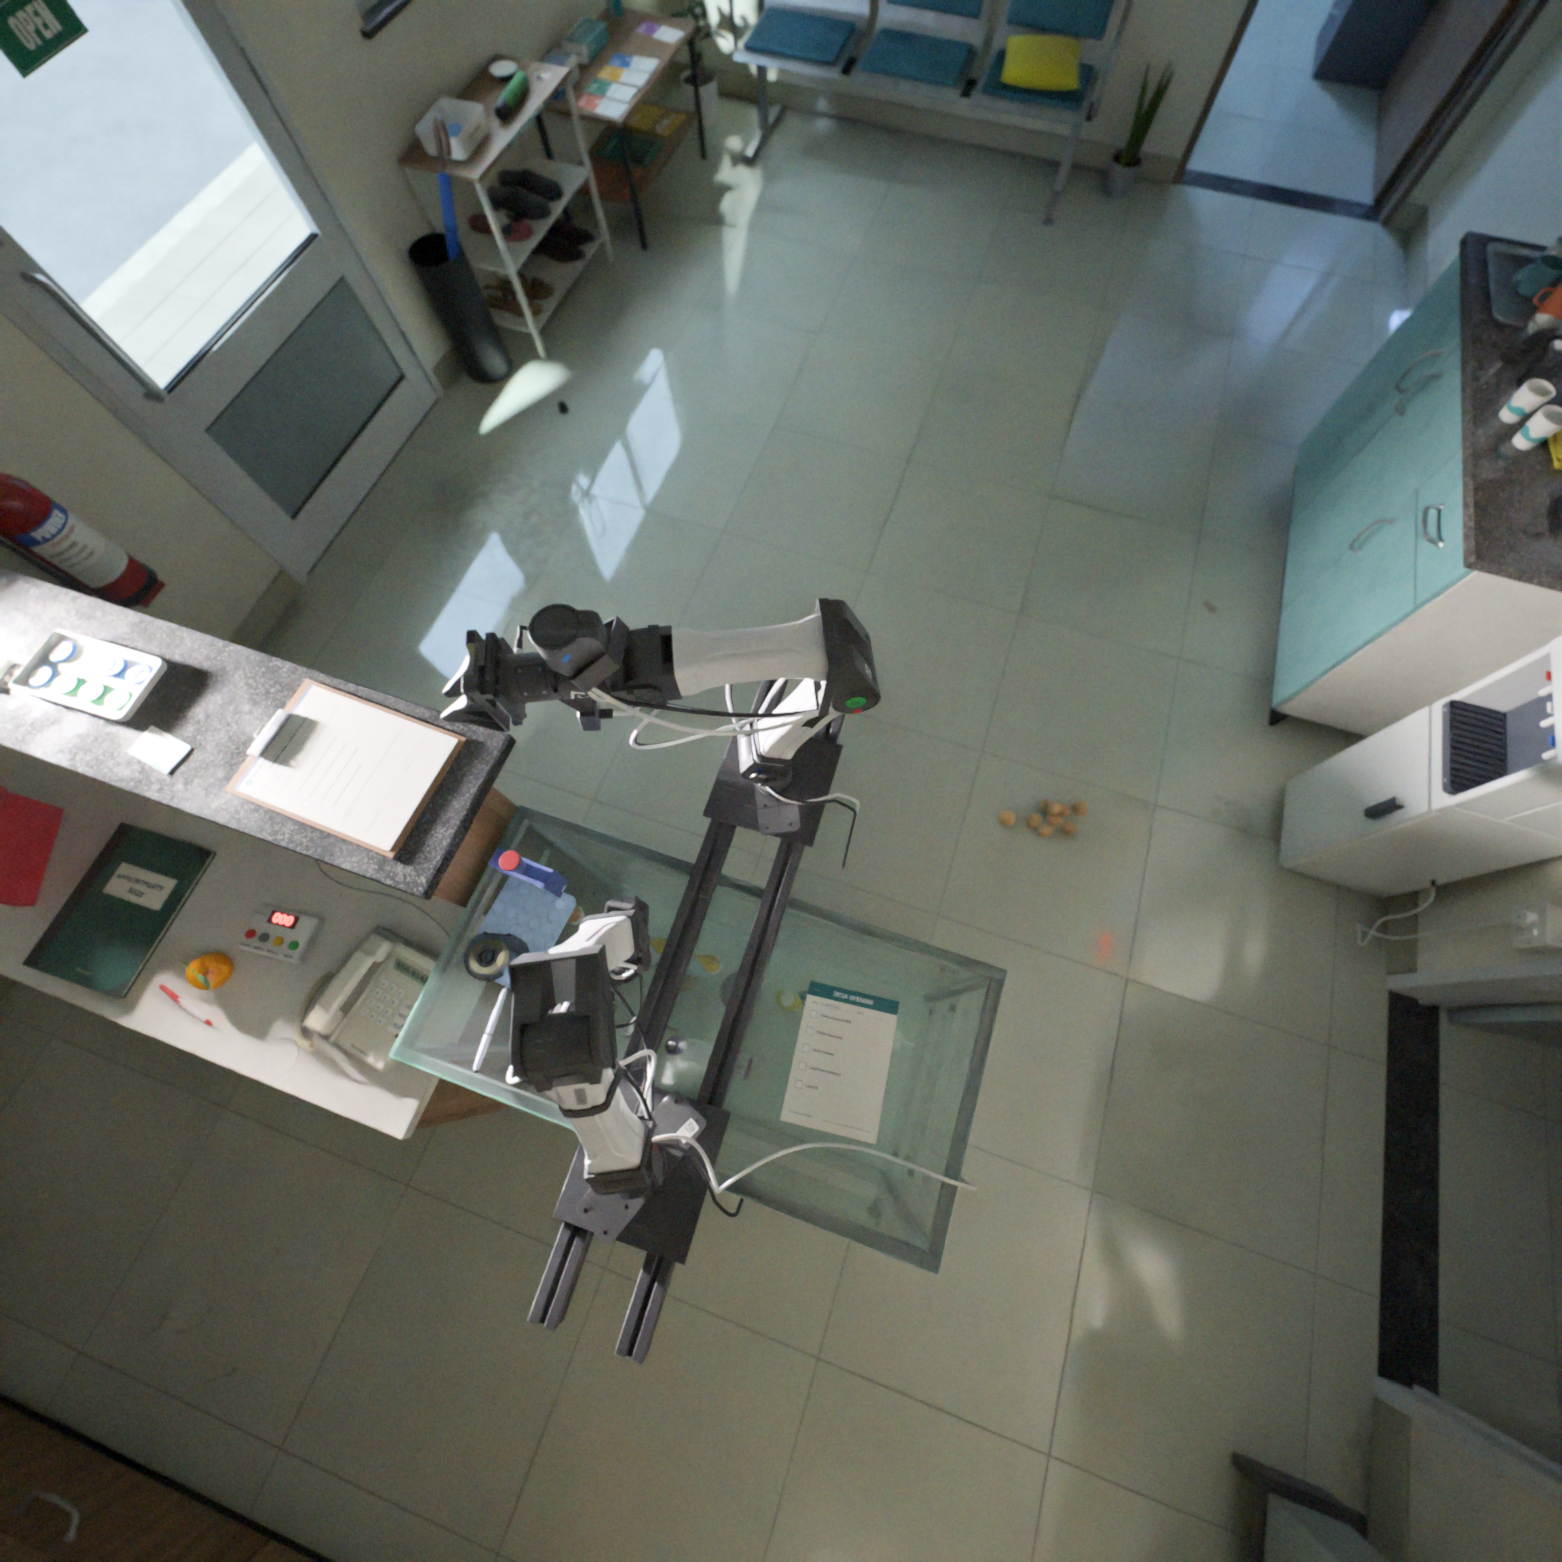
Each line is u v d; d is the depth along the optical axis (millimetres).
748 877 2150
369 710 1150
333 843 1071
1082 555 2607
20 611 1227
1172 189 3433
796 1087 1027
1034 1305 1746
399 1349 1711
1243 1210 1823
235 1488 1614
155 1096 1920
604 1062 673
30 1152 1869
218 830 1412
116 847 1378
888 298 3135
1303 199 3406
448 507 2687
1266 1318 1737
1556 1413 1669
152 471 1984
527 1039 668
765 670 773
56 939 1312
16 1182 1843
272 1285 1760
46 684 1167
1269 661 2439
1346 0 3611
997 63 3038
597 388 2925
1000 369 2969
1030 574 2575
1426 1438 1539
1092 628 2488
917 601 2530
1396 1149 1876
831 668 742
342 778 1106
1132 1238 1800
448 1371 1695
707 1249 1790
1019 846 2188
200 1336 1720
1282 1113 1908
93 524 1889
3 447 1670
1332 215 3360
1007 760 2297
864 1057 1042
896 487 2727
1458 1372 1698
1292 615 2317
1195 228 3322
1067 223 3334
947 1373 1695
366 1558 1570
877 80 3048
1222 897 2130
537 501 2699
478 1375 1693
